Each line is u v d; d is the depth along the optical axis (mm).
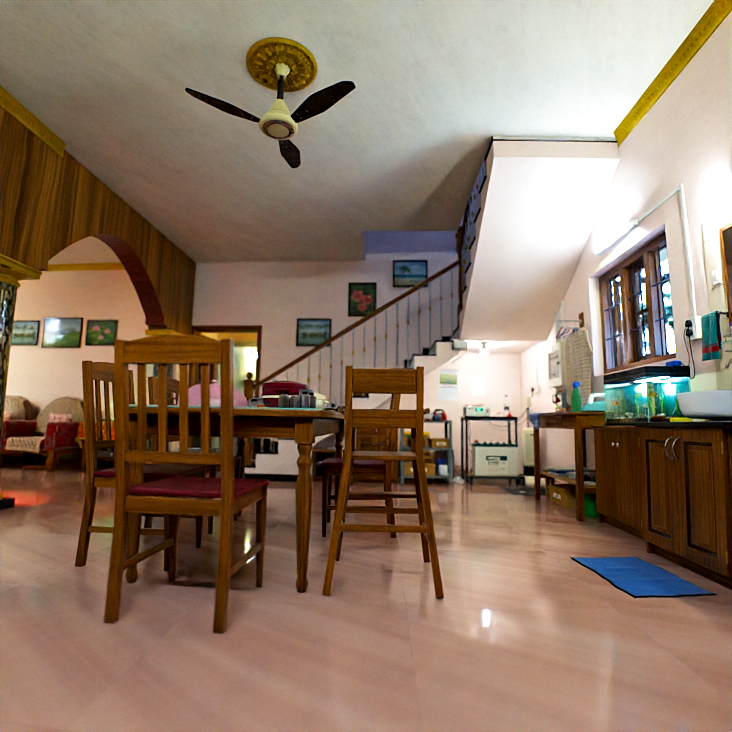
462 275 5369
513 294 4750
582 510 3194
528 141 3613
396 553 2384
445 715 1024
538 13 2475
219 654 1291
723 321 2424
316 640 1398
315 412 1830
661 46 2646
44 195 3604
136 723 960
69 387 6582
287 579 1955
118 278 6756
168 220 5284
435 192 4589
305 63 2877
